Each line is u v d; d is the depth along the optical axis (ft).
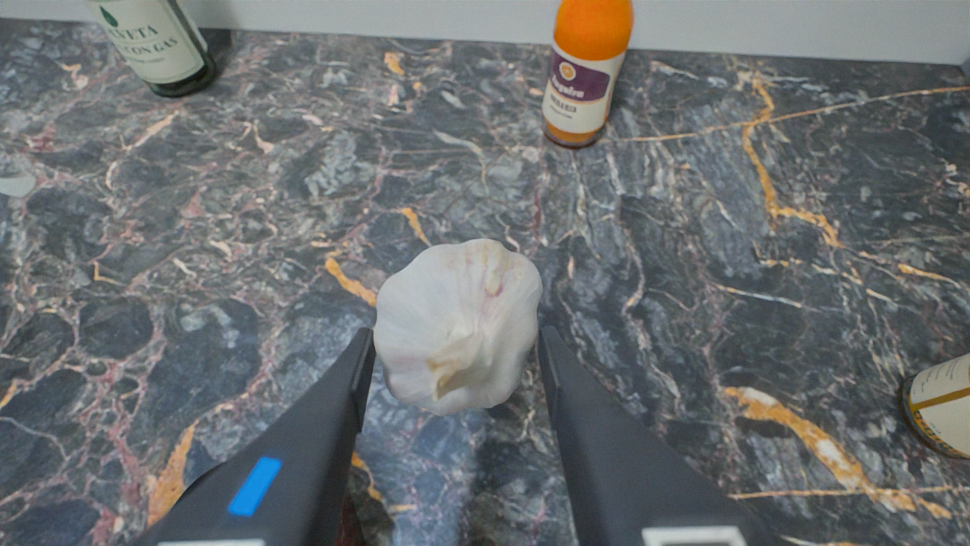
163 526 0.301
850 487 0.991
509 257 0.512
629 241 1.277
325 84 1.564
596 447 0.369
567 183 1.370
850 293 1.204
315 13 1.623
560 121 1.344
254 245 1.270
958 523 0.960
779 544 0.942
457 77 1.581
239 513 0.308
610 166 1.400
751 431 1.044
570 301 1.193
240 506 0.313
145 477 1.000
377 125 1.478
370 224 1.303
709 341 1.143
